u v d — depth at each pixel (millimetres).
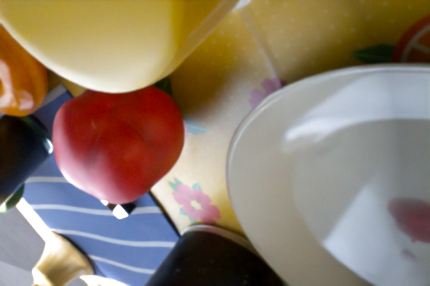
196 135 336
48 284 647
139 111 282
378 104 220
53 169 531
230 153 291
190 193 390
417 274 282
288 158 282
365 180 260
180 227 438
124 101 288
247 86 277
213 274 366
